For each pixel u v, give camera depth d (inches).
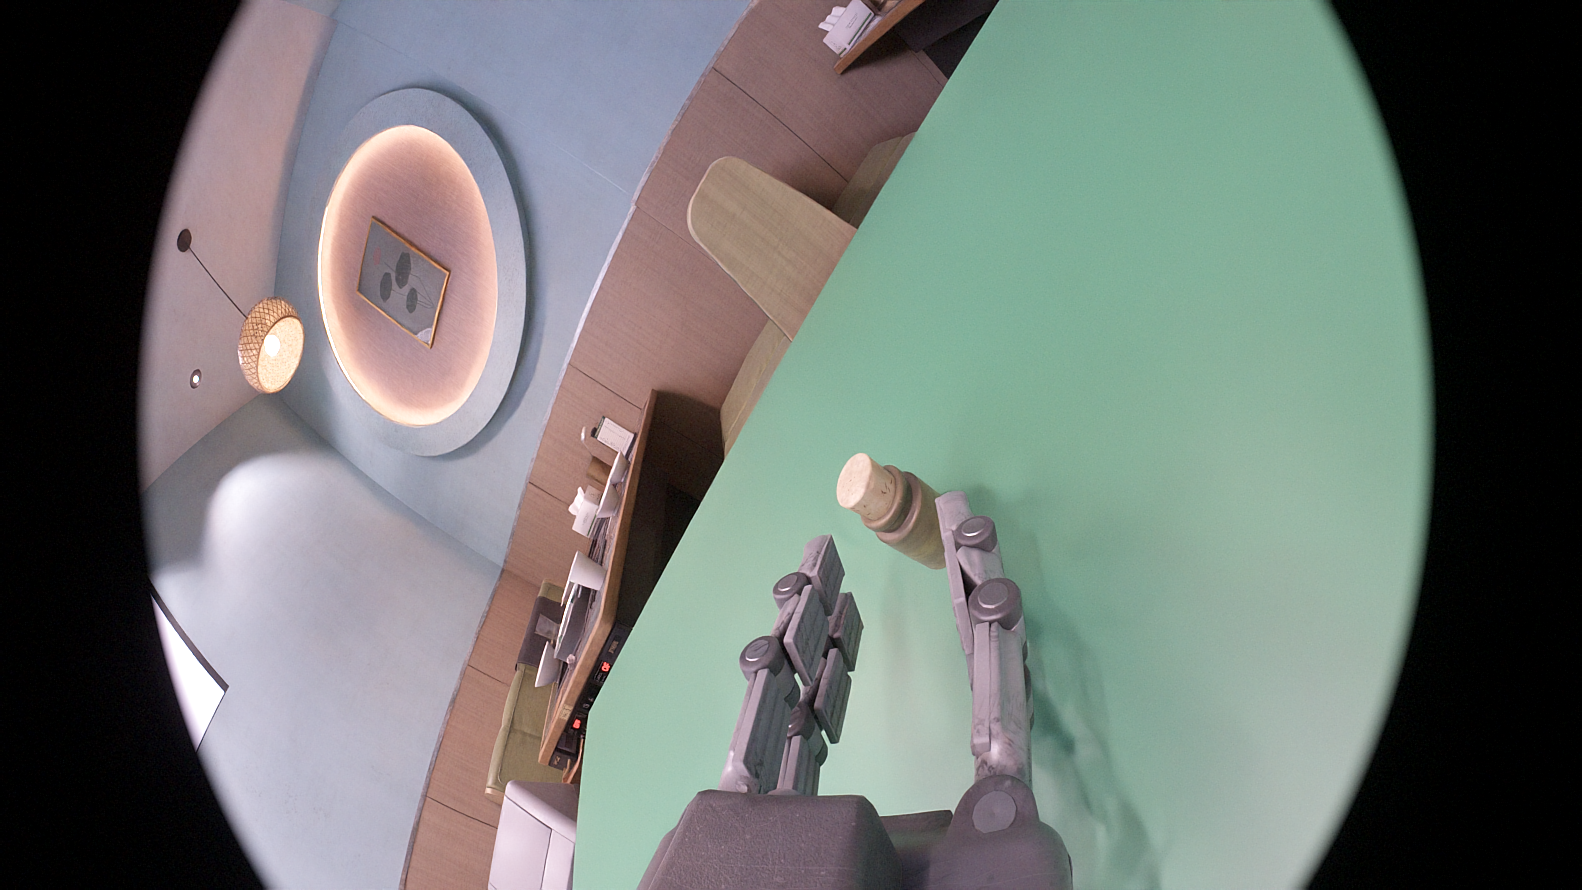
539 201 59.03
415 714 44.95
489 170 52.30
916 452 10.32
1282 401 2.97
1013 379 8.33
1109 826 3.15
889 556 9.63
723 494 21.64
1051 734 4.64
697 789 11.89
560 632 47.10
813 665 5.01
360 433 62.64
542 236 61.42
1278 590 2.43
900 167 18.94
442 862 30.58
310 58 26.82
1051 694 4.97
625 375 73.57
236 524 28.67
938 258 12.85
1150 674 3.74
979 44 16.47
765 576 14.36
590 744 26.04
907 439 10.83
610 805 17.83
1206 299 4.54
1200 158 4.87
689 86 55.39
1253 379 3.50
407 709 44.27
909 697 7.30
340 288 50.74
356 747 31.79
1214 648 3.04
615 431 61.94
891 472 7.58
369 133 40.96
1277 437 2.97
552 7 44.20
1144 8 6.63
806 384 18.11
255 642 23.68
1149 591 4.26
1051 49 10.73
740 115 58.29
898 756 6.80
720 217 20.22
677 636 19.24
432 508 73.93
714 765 11.77
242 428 37.19
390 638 49.94
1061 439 6.72
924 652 7.53
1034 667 5.44
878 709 7.79
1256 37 3.05
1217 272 4.38
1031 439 7.36
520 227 57.56
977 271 10.80
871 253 17.76
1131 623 4.33
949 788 5.59
